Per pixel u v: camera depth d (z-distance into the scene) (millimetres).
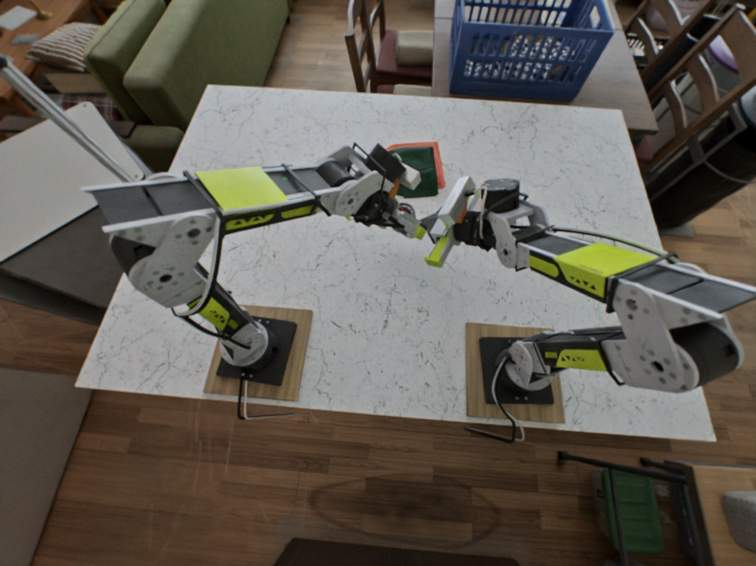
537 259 409
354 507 1288
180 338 704
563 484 1322
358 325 717
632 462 1354
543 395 632
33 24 1806
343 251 790
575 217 833
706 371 261
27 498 1183
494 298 744
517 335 694
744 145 1495
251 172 357
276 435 1390
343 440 1384
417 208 842
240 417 630
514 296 746
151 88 1217
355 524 1266
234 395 644
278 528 1259
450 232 572
